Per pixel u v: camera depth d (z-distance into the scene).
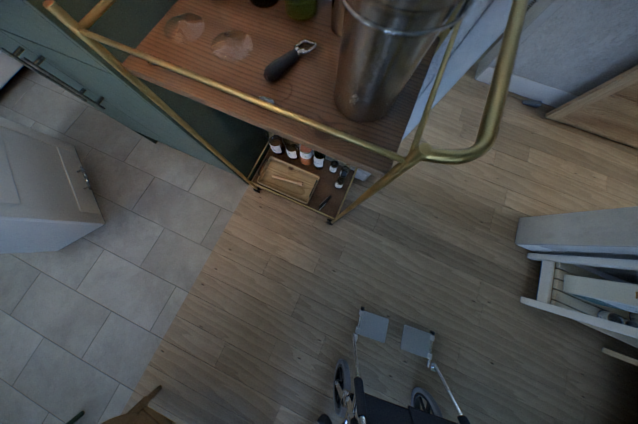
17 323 0.884
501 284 0.951
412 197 1.055
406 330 0.813
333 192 0.890
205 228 1.000
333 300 0.924
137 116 0.602
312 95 0.277
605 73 0.976
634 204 1.061
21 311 0.896
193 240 0.985
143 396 0.824
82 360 0.853
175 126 0.512
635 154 1.137
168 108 0.377
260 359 0.862
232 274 0.947
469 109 1.199
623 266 0.675
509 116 1.190
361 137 0.261
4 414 0.799
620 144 1.152
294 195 0.876
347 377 0.720
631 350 0.887
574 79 1.052
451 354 0.876
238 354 0.865
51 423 0.796
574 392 0.845
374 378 0.849
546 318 0.916
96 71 0.369
